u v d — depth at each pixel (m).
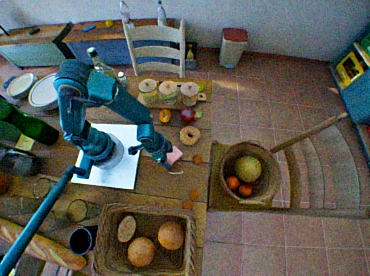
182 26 0.785
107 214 0.471
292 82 1.754
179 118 0.693
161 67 1.064
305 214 0.563
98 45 1.639
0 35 1.846
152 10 1.603
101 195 0.560
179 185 0.568
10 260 0.233
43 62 1.938
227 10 1.508
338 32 1.470
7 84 0.839
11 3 1.569
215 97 1.681
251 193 0.819
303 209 0.578
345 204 0.437
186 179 0.577
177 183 0.572
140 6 1.572
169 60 1.743
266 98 1.656
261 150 0.779
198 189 0.559
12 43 1.665
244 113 1.578
